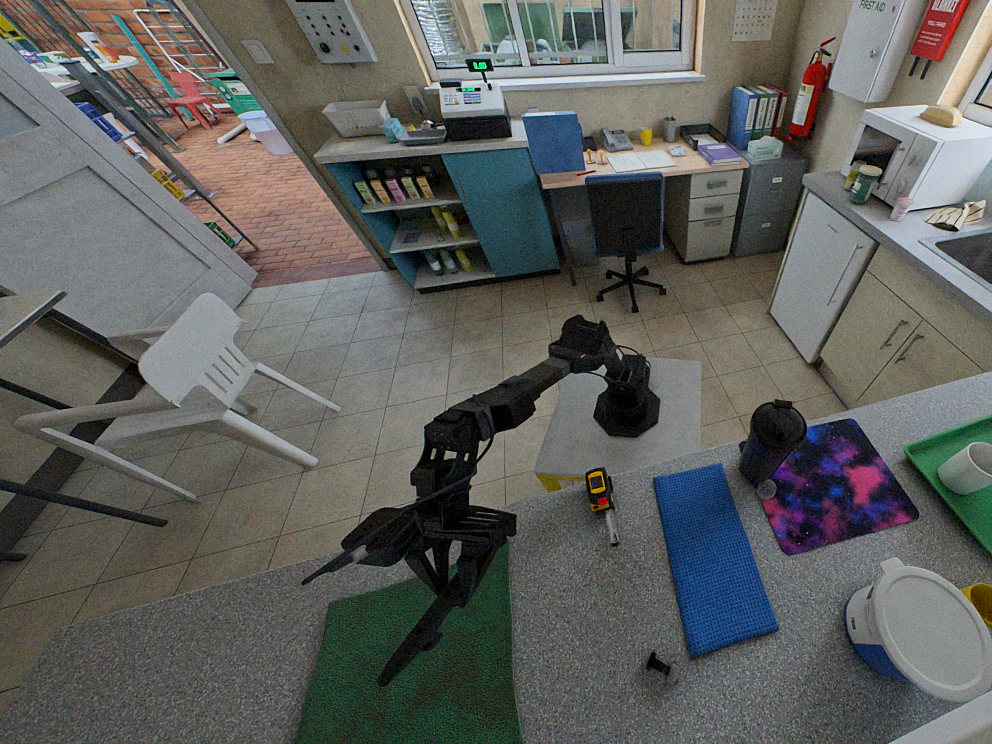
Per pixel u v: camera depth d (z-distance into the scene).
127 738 0.475
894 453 0.771
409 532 0.321
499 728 0.485
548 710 0.500
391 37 1.843
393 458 1.734
